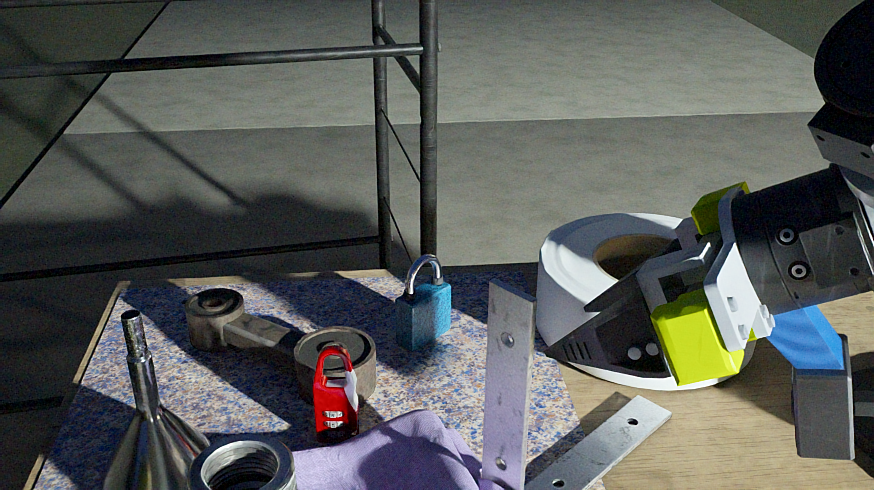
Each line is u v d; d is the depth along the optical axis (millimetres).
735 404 536
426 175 1414
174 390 544
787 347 365
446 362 572
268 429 511
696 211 383
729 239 348
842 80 278
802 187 343
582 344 367
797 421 368
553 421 519
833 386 356
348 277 674
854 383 541
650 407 525
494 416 402
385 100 1840
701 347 306
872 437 495
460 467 427
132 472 450
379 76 1810
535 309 361
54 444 498
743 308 321
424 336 583
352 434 505
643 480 476
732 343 300
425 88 1343
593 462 481
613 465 482
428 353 581
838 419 360
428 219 1452
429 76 1333
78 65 1210
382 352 582
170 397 537
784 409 532
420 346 583
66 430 509
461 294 650
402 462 453
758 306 345
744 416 526
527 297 360
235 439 396
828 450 367
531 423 517
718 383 555
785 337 364
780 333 365
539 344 592
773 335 366
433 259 572
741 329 303
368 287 659
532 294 653
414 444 457
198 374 559
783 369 569
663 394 545
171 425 458
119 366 566
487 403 403
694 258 328
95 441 500
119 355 577
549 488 463
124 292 650
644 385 544
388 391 544
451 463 430
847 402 356
